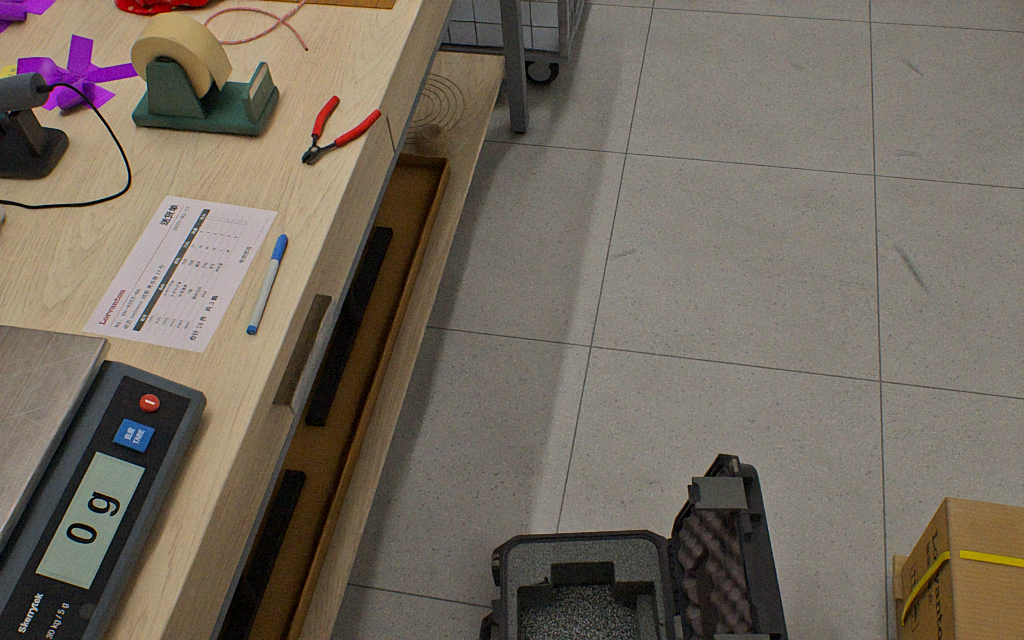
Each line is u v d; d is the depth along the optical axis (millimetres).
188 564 920
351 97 1307
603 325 2173
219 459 985
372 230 2079
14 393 938
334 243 1191
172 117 1271
